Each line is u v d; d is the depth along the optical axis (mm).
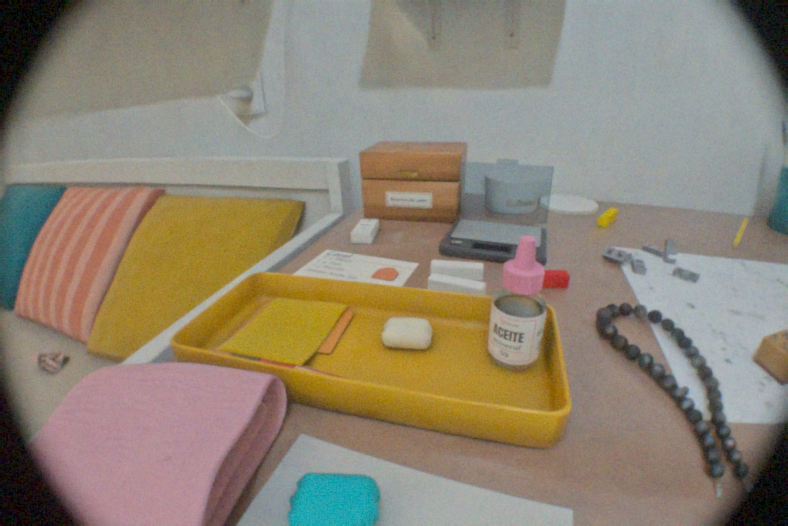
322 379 217
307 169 726
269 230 709
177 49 749
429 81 639
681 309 318
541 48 567
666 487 171
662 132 563
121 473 152
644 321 306
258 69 718
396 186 537
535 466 191
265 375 208
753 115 504
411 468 194
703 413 211
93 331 690
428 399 202
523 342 241
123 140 903
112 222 803
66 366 675
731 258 411
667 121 554
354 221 561
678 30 494
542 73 582
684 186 585
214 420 174
